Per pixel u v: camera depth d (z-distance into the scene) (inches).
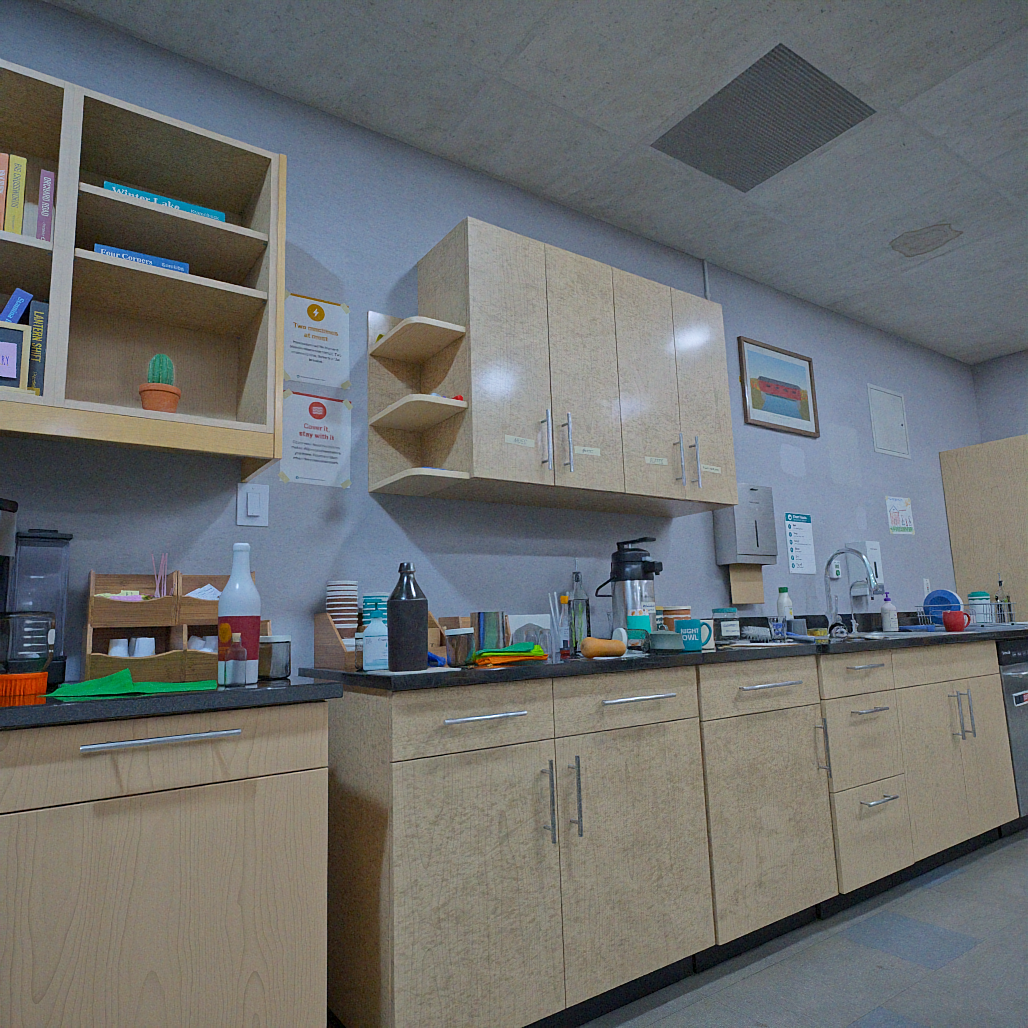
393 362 91.76
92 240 71.13
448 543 93.07
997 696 123.36
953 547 172.48
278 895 51.07
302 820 52.76
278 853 51.48
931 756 108.06
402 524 89.66
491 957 62.44
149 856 46.91
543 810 67.72
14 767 43.57
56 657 60.28
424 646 63.76
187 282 67.44
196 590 71.29
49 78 62.51
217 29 78.97
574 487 89.61
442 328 82.92
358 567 85.49
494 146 99.77
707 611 119.78
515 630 91.78
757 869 83.26
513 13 78.19
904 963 81.05
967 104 94.64
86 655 56.69
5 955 42.05
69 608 68.19
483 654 72.65
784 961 82.48
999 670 125.58
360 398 88.88
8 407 57.15
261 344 72.33
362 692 65.71
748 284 140.49
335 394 87.04
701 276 132.21
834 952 84.26
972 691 118.46
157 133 69.15
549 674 69.22
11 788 43.34
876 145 102.34
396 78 86.84
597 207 115.33
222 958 48.47
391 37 80.82
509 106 92.19
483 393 83.50
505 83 88.21
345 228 91.14
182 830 48.22
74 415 59.71
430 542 91.57
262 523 79.54
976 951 83.31
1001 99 93.91
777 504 135.41
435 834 61.12
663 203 114.80
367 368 89.93
